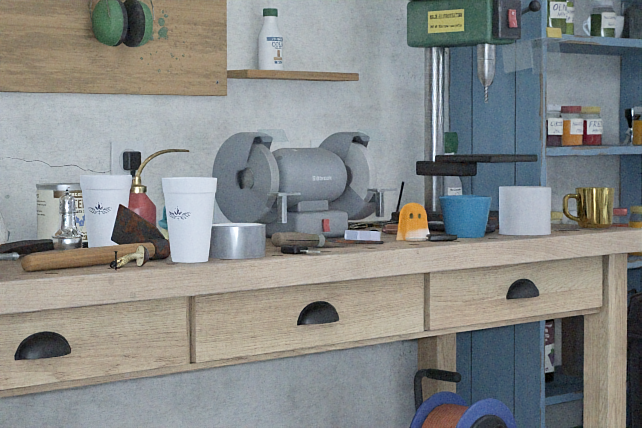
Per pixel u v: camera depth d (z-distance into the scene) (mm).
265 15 3438
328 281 2736
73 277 2352
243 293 2669
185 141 3344
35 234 3083
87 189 2741
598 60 4391
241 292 2666
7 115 3027
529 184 3758
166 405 3333
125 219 2701
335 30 3651
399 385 3854
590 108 4065
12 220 3045
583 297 3364
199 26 3337
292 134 3566
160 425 3324
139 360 2516
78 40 3117
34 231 3081
